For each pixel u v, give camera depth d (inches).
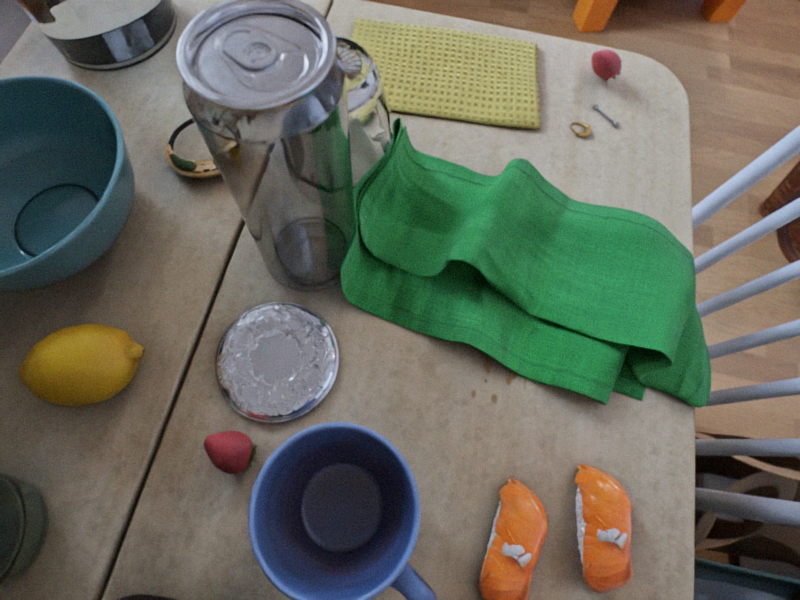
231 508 10.87
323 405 11.79
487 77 15.64
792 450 15.35
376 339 12.45
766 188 49.96
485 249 12.10
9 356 12.00
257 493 8.85
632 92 15.90
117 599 10.11
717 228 47.94
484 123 15.09
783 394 16.61
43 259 10.14
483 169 14.53
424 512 10.97
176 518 10.75
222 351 11.91
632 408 11.99
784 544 24.70
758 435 40.39
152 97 15.22
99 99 11.70
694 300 12.67
